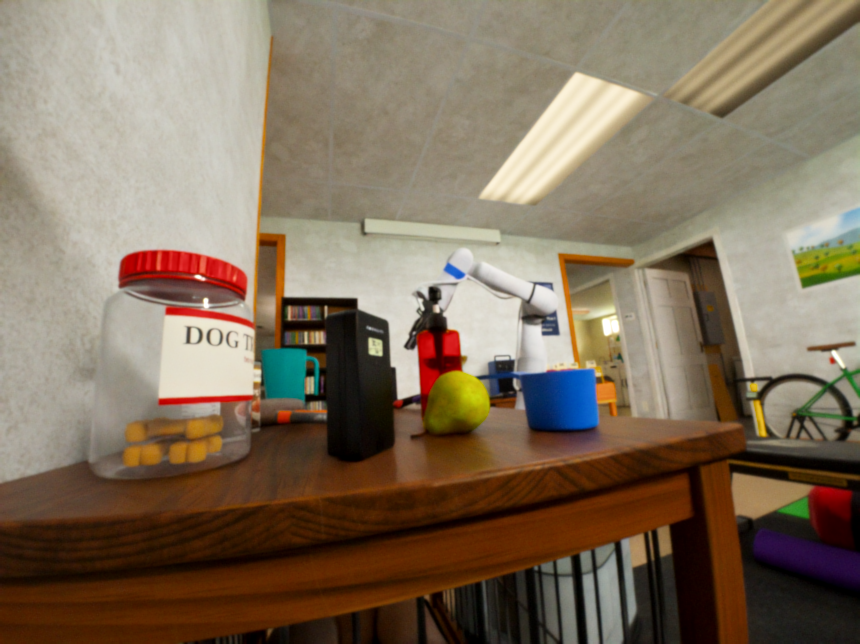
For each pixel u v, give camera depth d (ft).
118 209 1.205
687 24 4.405
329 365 0.857
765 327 8.668
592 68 5.170
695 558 0.845
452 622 2.822
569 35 4.617
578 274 15.904
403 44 4.666
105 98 1.087
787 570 3.133
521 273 11.179
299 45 4.554
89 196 1.038
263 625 0.537
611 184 8.561
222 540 0.490
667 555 3.926
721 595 0.785
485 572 0.663
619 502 0.787
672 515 0.826
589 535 0.747
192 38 1.803
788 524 4.178
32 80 0.770
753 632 2.476
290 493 0.561
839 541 3.272
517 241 11.406
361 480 0.625
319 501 0.543
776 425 7.638
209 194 2.216
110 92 1.112
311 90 5.322
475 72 5.193
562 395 1.022
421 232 10.032
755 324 8.910
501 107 5.930
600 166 7.785
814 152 7.246
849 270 6.899
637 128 6.550
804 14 4.089
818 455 2.915
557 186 8.549
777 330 8.389
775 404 8.414
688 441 0.798
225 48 2.425
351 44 4.609
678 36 4.596
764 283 8.675
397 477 0.632
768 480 5.988
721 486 0.854
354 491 0.567
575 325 28.902
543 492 0.658
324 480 0.638
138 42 1.262
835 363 6.582
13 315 0.756
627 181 8.445
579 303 22.534
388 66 5.002
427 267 10.216
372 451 0.836
